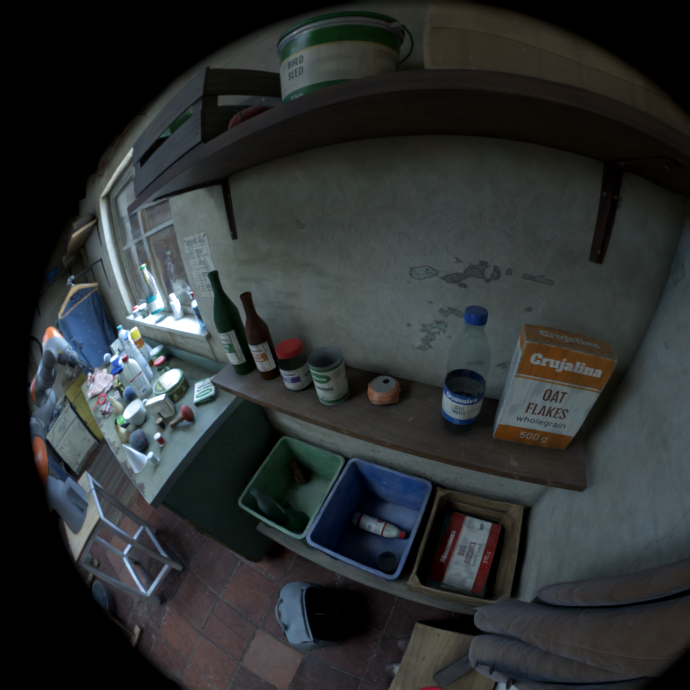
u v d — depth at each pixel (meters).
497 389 0.596
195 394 0.832
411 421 0.562
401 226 0.430
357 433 0.538
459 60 0.102
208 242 0.566
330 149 0.357
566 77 0.087
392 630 0.940
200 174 0.275
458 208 0.382
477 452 0.504
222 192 0.452
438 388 0.638
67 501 0.370
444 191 0.369
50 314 0.781
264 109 0.186
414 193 0.385
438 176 0.355
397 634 0.925
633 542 0.278
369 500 1.096
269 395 0.614
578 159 0.262
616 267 0.345
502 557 0.821
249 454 0.978
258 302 0.656
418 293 0.509
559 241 0.360
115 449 0.609
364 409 0.586
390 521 1.026
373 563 0.888
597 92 0.085
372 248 0.474
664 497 0.247
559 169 0.285
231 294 0.670
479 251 0.419
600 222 0.311
